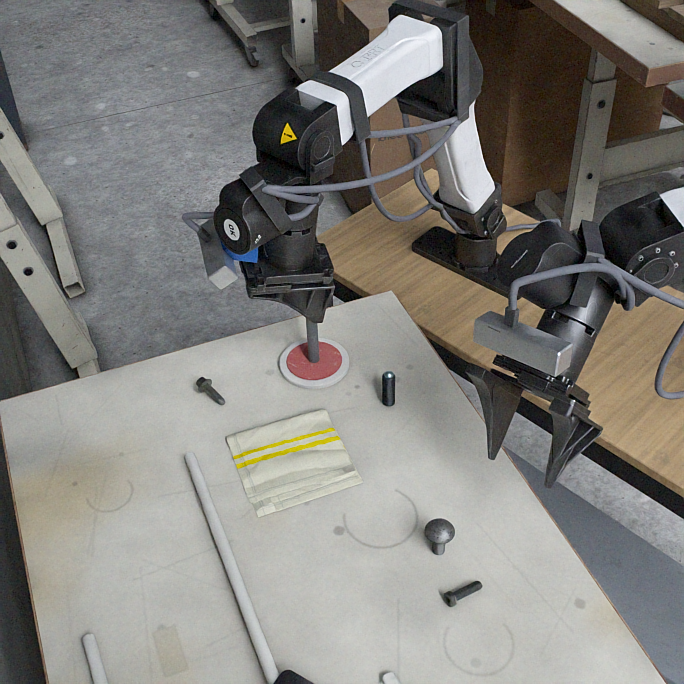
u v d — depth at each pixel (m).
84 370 2.268
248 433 1.108
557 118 2.657
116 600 0.956
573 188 2.405
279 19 3.588
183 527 1.022
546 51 2.490
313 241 1.047
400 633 0.919
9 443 1.120
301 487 1.053
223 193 0.946
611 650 0.897
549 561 0.975
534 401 1.230
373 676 0.886
